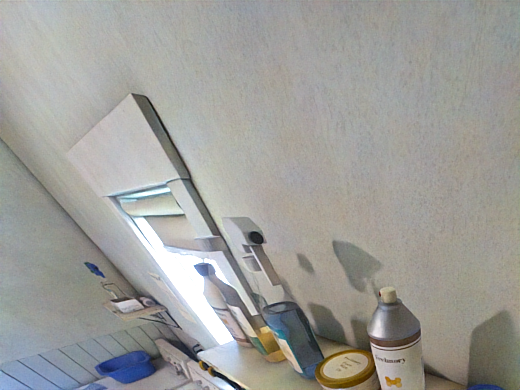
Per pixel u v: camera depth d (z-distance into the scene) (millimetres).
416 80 215
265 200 419
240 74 304
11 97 801
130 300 1467
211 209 533
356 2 206
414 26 195
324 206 356
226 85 324
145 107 428
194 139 425
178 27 312
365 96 243
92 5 369
